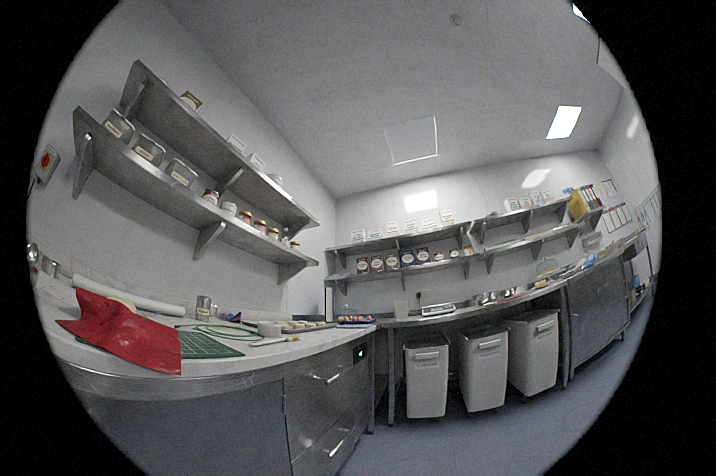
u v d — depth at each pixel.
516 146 1.534
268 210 1.263
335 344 0.548
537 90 0.803
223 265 0.890
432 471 0.257
